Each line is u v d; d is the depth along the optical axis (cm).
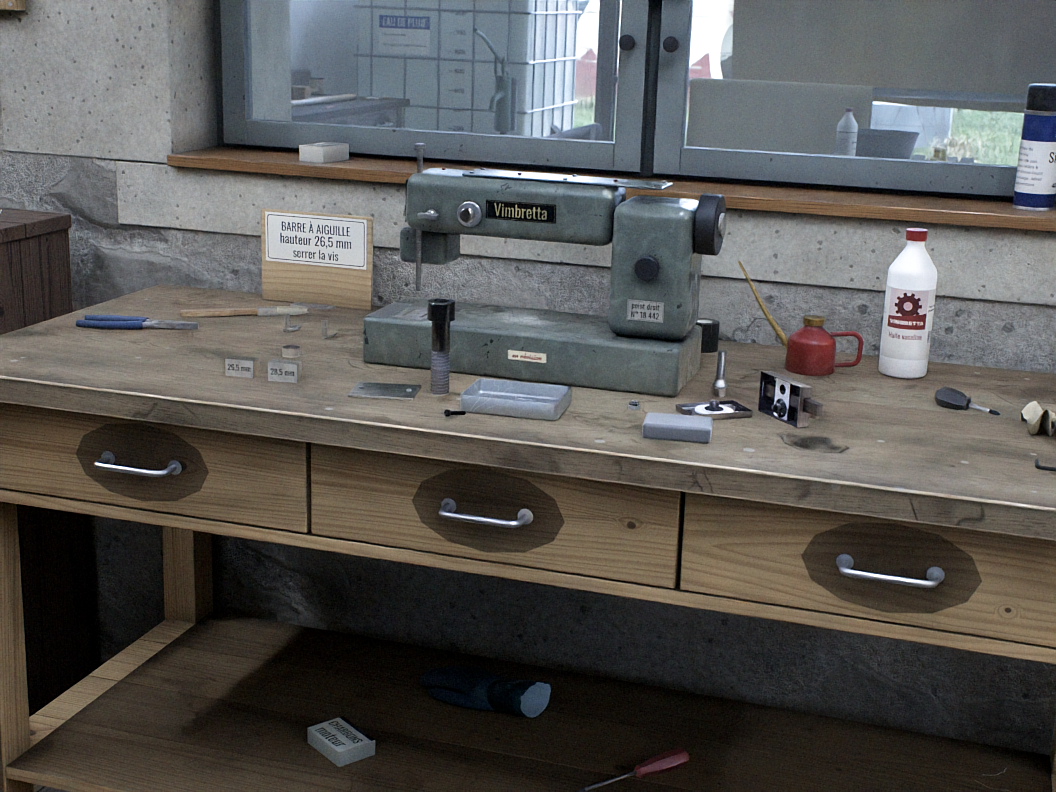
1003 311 240.4
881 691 262.9
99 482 216.3
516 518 197.0
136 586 307.5
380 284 273.4
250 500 209.1
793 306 250.7
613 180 216.8
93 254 290.9
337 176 268.6
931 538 180.3
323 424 198.6
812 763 244.1
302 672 270.0
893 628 184.6
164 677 266.5
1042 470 185.7
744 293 252.8
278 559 295.2
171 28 274.9
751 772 240.5
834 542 184.2
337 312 262.2
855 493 178.4
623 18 261.2
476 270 266.9
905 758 246.8
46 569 290.8
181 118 281.6
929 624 183.1
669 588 193.2
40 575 289.1
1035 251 236.2
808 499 180.3
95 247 290.3
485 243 264.5
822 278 247.6
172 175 280.6
